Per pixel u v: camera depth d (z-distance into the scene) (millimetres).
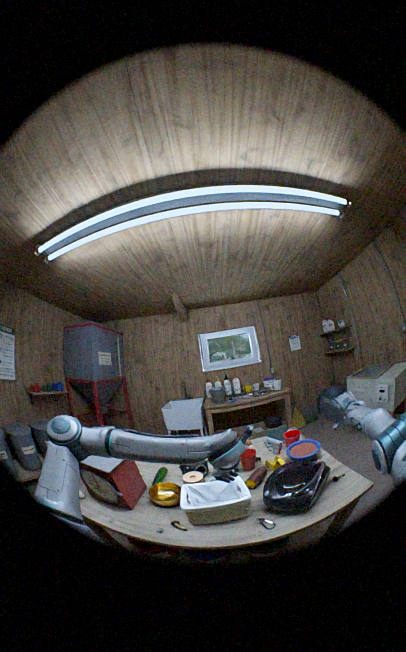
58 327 1833
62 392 1364
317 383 2430
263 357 2660
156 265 1512
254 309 2930
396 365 896
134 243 1159
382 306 1322
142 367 2670
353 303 1924
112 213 731
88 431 204
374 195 669
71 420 199
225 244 1371
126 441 214
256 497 318
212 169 691
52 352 1597
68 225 766
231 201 931
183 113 356
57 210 613
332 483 224
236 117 391
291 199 854
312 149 503
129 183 670
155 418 2369
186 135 476
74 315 2280
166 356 2726
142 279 1708
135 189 721
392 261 1044
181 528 156
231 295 2578
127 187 691
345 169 560
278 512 193
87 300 1909
